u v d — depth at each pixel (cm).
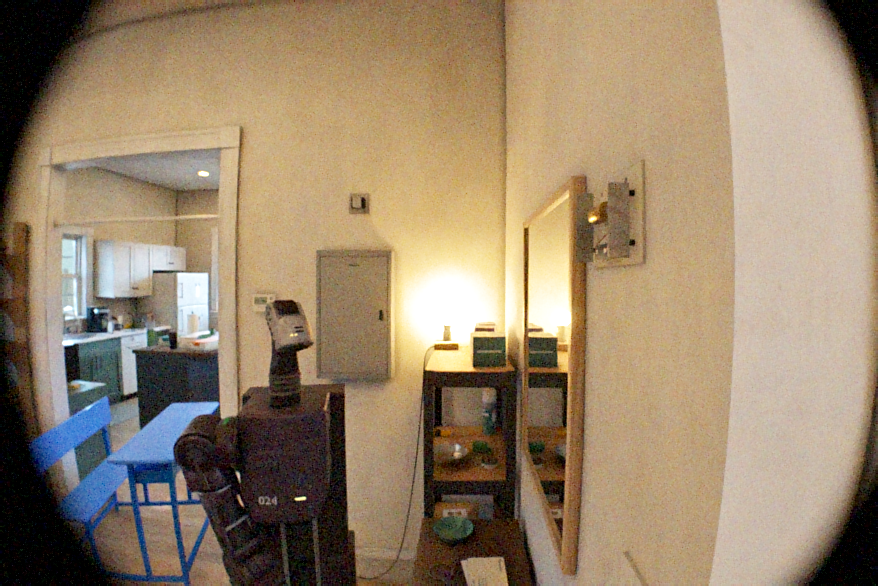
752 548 29.5
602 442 58.6
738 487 29.5
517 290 154.2
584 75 67.5
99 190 489.5
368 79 199.7
